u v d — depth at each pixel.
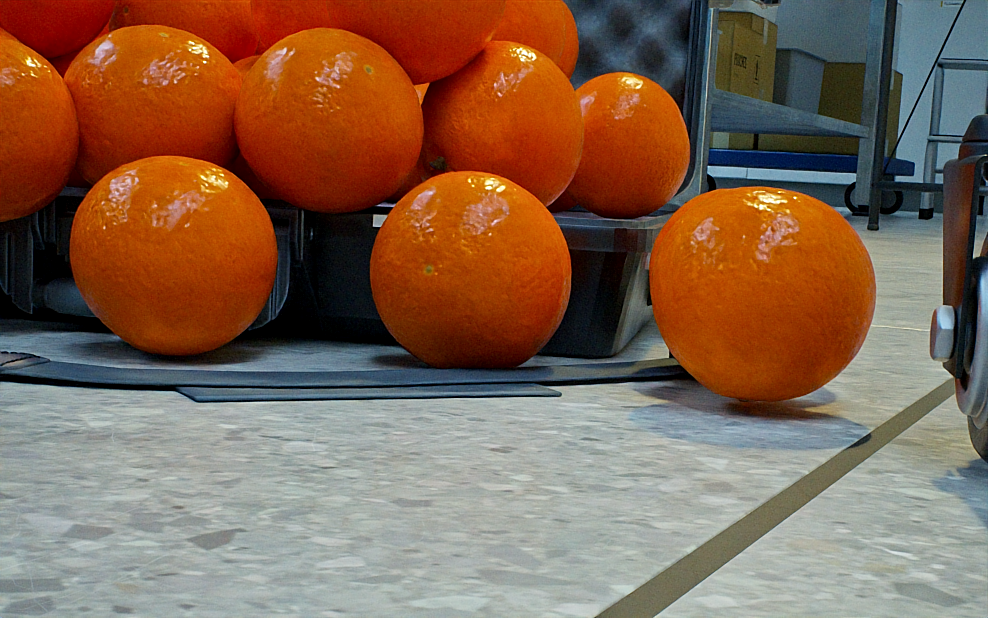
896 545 0.302
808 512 0.328
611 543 0.291
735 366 0.447
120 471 0.330
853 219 3.758
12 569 0.250
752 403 0.488
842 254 0.446
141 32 0.553
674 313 0.454
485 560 0.273
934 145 4.371
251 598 0.241
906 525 0.321
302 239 0.556
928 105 6.179
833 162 4.524
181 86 0.542
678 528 0.306
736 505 0.331
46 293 0.572
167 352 0.504
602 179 0.697
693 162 0.816
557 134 0.583
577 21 0.833
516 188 0.515
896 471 0.383
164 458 0.347
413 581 0.256
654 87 0.706
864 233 2.552
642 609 0.249
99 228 0.488
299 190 0.541
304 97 0.528
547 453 0.380
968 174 0.386
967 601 0.263
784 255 0.439
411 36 0.559
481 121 0.575
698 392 0.506
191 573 0.253
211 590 0.244
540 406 0.456
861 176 4.304
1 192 0.523
